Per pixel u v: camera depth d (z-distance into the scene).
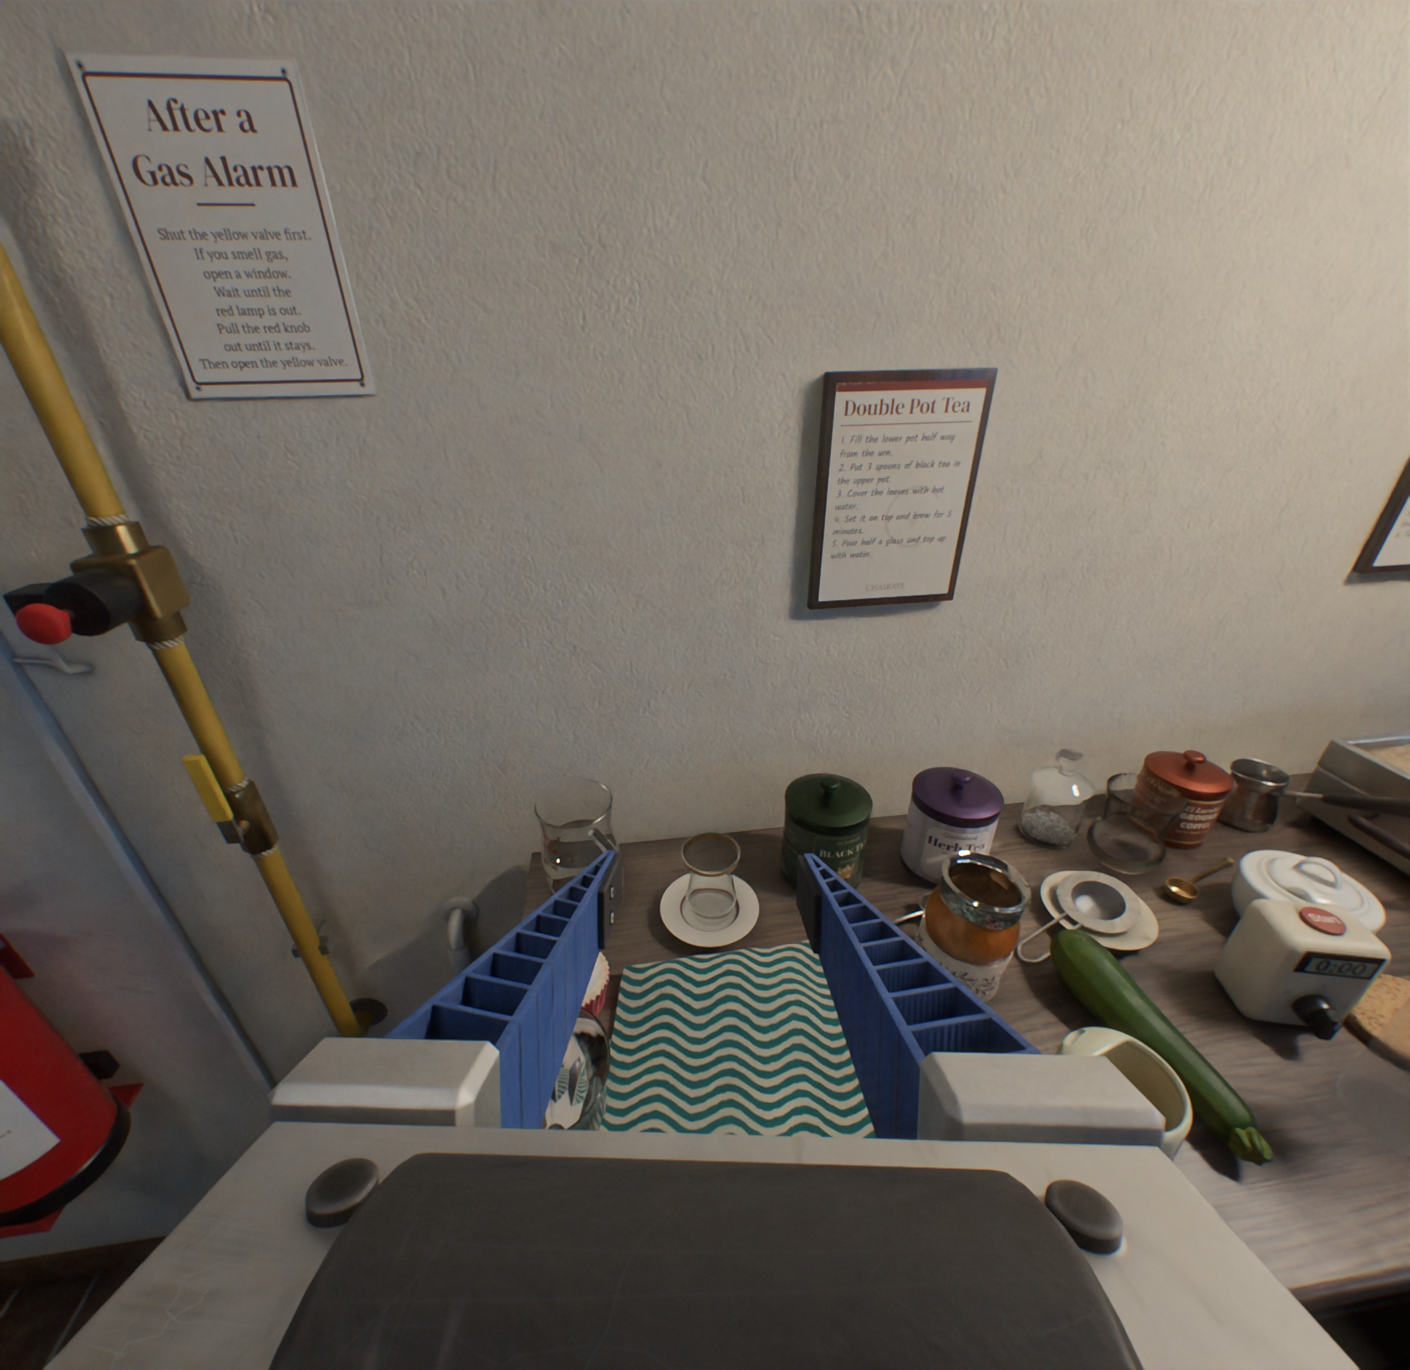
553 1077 0.117
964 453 0.611
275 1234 0.054
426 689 0.669
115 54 0.416
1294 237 0.567
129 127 0.433
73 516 0.546
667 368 0.551
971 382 0.580
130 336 0.491
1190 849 0.760
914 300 0.551
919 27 0.464
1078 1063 0.079
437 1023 0.100
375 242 0.483
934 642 0.724
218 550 0.575
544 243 0.497
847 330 0.556
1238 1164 0.462
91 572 0.485
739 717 0.739
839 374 0.562
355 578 0.603
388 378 0.528
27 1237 1.057
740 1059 0.535
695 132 0.477
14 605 0.471
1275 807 0.774
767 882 0.725
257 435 0.535
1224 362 0.613
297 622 0.617
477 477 0.574
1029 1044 0.090
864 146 0.494
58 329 0.483
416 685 0.665
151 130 0.435
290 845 0.743
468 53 0.440
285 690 0.649
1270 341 0.609
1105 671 0.777
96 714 0.635
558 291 0.514
